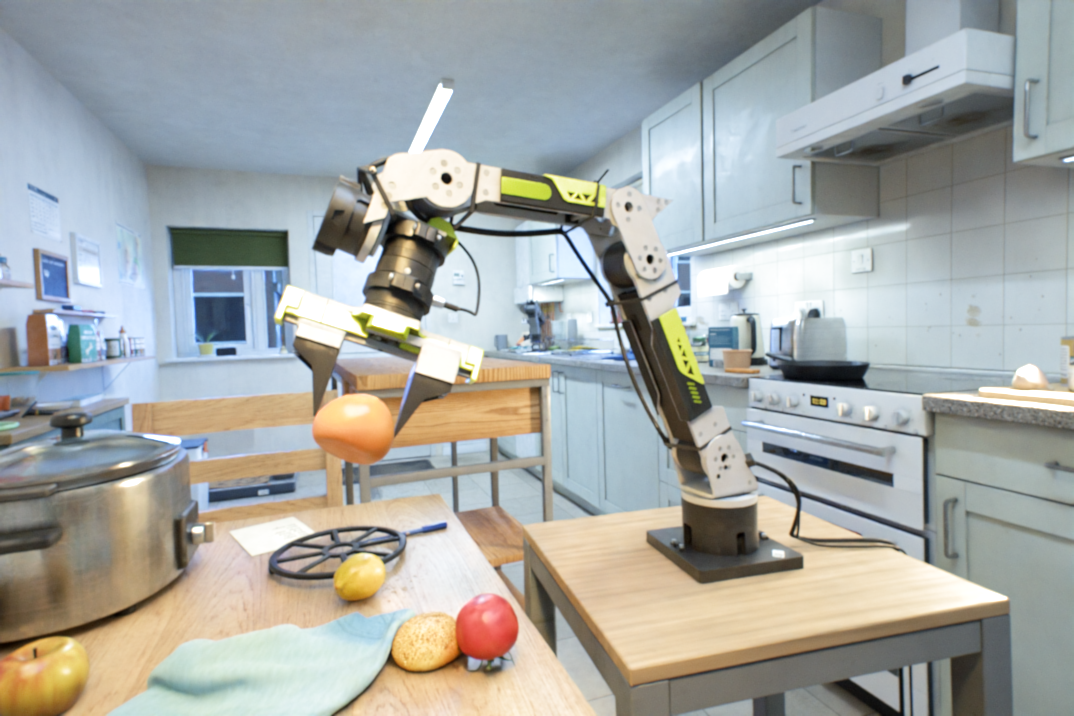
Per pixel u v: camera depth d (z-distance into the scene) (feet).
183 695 1.756
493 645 1.780
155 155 13.219
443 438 4.815
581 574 2.296
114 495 2.240
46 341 7.551
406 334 1.707
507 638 1.805
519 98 10.433
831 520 5.343
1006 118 5.464
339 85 9.714
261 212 14.722
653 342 2.217
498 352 15.300
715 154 8.178
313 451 4.430
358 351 15.611
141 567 2.333
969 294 6.046
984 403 4.058
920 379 5.561
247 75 9.292
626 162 12.570
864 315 7.189
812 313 7.798
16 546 1.988
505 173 1.895
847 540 2.549
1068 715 3.854
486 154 13.659
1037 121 4.571
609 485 9.820
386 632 1.999
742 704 5.426
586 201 2.021
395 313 1.716
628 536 2.693
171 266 14.424
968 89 4.699
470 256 1.961
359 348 15.618
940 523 4.517
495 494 6.506
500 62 9.027
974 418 4.249
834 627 1.864
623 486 9.350
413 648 1.847
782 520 2.860
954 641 1.985
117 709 1.661
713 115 8.176
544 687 1.757
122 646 2.093
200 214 14.267
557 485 12.603
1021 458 3.986
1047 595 3.914
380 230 1.776
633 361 9.644
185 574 2.695
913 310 6.605
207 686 1.730
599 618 1.950
